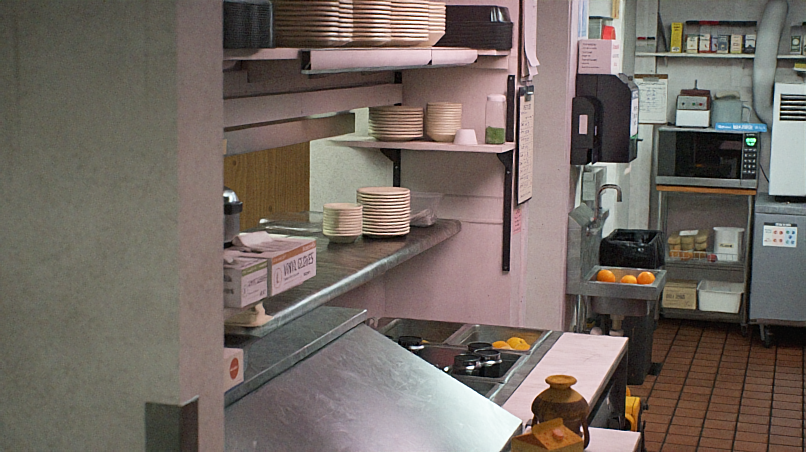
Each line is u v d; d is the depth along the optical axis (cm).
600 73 529.6
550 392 280.9
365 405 262.3
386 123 415.8
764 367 730.6
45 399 155.8
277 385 251.1
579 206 555.1
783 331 823.8
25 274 154.3
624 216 824.5
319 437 239.4
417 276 441.3
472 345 382.6
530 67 423.8
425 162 435.1
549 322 527.7
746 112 827.6
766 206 758.8
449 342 397.6
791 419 629.5
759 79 788.5
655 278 539.1
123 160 148.4
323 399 255.3
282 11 269.5
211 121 154.1
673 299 816.6
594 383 356.0
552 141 517.4
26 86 150.9
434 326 427.7
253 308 269.1
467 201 432.6
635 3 816.2
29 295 154.5
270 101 325.5
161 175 147.3
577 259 528.2
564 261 524.7
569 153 521.4
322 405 252.6
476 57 400.4
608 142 531.2
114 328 151.7
